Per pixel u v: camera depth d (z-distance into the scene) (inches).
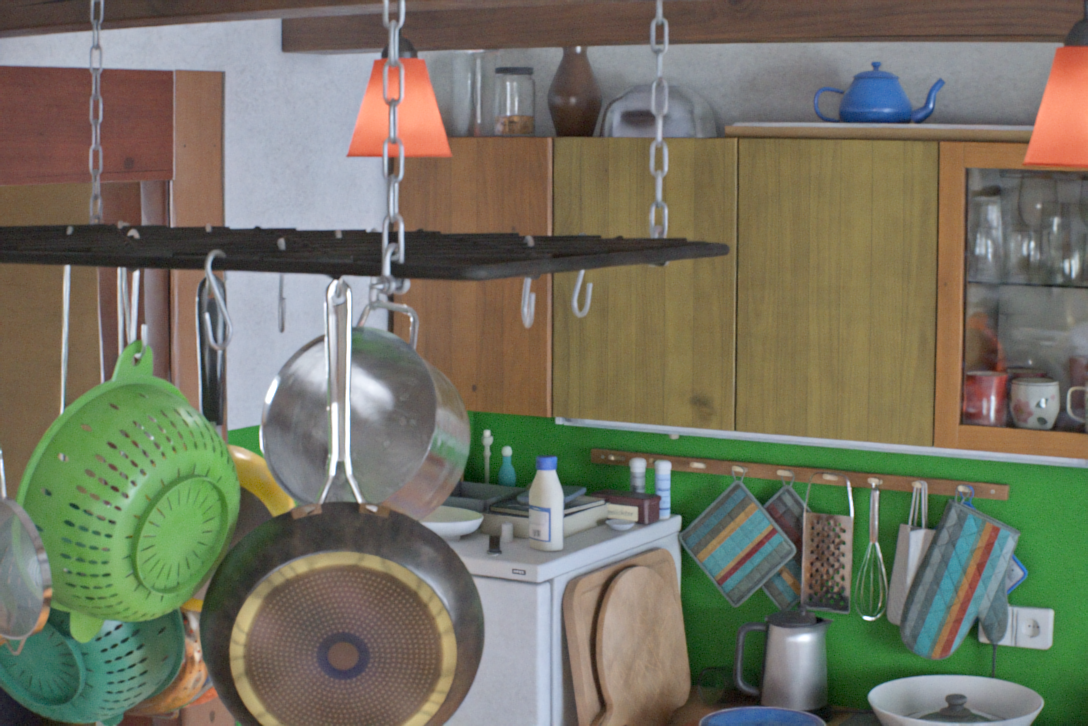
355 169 155.13
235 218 142.54
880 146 137.26
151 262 64.32
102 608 75.12
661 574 156.37
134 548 73.99
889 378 138.67
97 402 75.20
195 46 137.19
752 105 156.28
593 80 157.91
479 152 153.91
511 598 143.38
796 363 142.26
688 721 151.57
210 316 82.94
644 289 147.98
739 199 143.29
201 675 87.76
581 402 151.72
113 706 82.47
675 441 162.82
